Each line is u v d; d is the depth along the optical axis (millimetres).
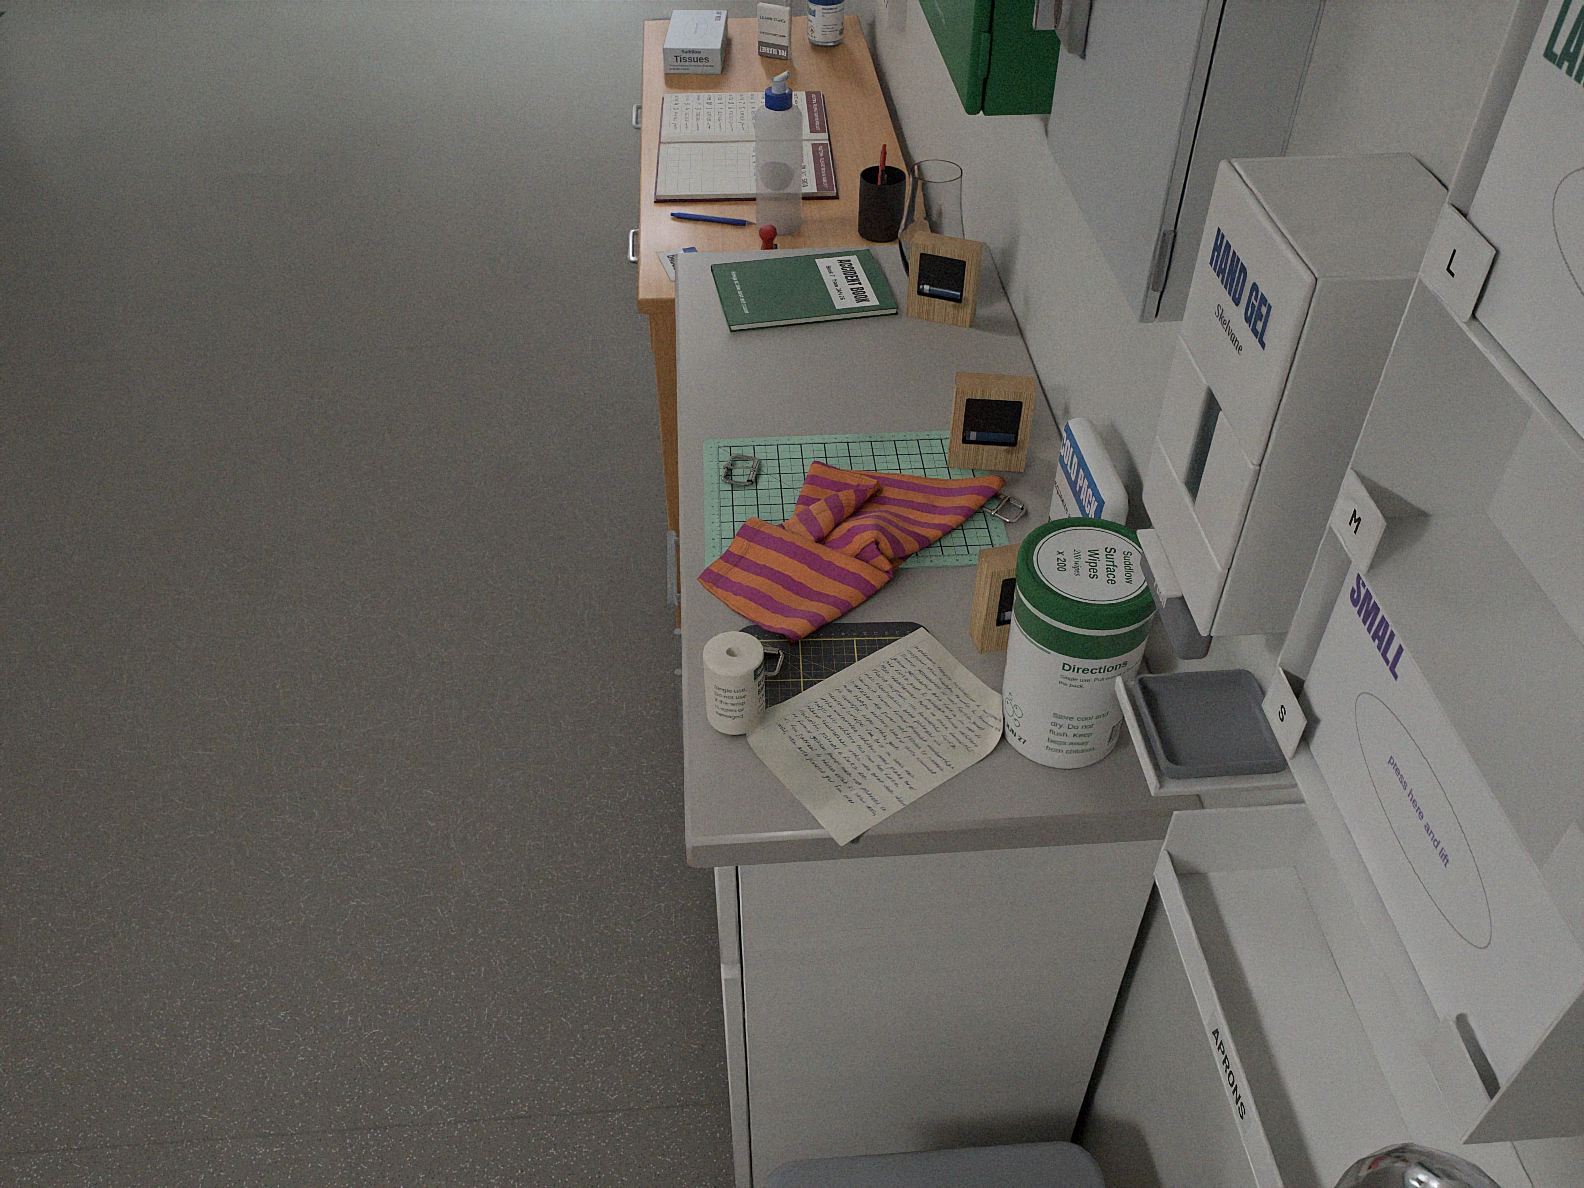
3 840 2147
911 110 2324
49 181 3921
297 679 2413
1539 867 493
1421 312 565
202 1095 1826
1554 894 483
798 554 1247
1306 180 664
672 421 2095
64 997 1938
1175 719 904
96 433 2979
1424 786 595
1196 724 901
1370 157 683
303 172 3964
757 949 1160
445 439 2961
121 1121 1799
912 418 1452
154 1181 1739
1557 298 473
